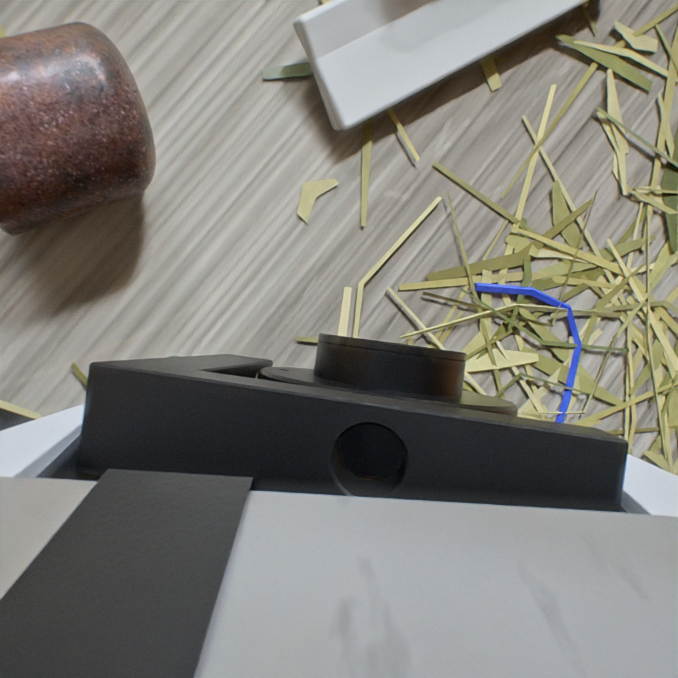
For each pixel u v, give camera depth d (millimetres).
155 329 165
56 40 125
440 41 171
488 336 188
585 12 192
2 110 119
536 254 190
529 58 189
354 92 165
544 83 191
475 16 173
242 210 169
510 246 190
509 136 189
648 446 206
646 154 201
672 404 207
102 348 162
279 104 171
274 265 172
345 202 177
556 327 195
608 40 196
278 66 170
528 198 191
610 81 194
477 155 186
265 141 170
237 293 170
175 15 163
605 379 201
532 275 191
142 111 133
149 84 162
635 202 201
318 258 175
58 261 158
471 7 172
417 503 54
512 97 188
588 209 197
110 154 129
